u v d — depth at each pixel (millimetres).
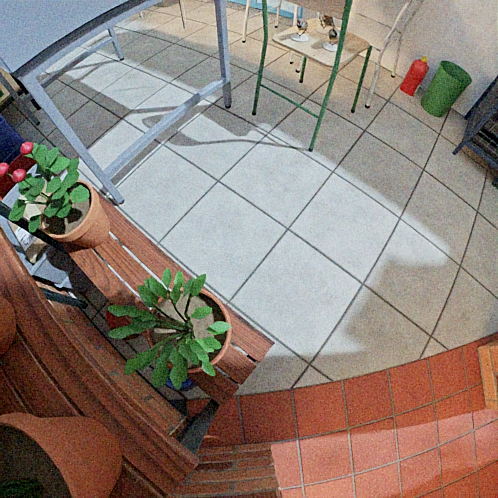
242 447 806
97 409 273
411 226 1156
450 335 969
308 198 1200
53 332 305
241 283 1063
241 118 1385
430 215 1177
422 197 1213
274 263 1093
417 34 1268
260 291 1052
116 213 704
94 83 1560
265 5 820
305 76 1533
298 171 1253
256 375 939
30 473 161
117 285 632
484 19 927
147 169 1263
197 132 1345
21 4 371
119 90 1509
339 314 1017
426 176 1262
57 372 286
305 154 1295
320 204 1189
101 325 995
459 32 1080
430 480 749
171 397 904
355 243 1122
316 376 933
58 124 683
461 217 1176
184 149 1303
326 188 1220
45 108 612
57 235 528
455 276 1065
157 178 1242
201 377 559
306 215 1169
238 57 1611
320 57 920
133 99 1467
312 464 809
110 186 1056
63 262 827
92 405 274
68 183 466
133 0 584
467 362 922
